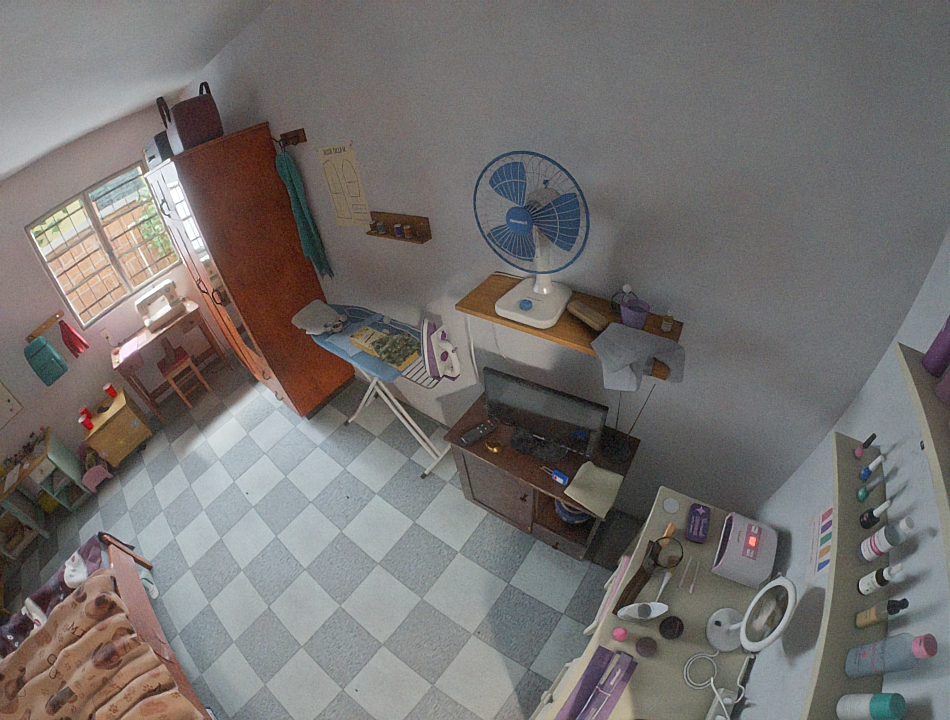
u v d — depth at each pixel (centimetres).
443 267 143.4
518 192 79.8
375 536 174.5
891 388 51.2
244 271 171.0
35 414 164.3
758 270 73.1
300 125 140.5
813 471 80.1
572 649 122.0
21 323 145.5
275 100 139.3
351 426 235.9
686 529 92.1
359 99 113.5
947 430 24.3
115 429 207.7
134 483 201.1
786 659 45.8
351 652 126.9
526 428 131.1
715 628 66.8
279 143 150.2
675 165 72.3
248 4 91.7
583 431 114.9
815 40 35.5
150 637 95.2
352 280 192.9
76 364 194.7
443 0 74.2
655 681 61.5
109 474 202.0
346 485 200.4
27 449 148.8
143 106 172.2
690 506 98.2
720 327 88.3
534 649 124.5
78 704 51.3
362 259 174.7
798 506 80.7
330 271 197.4
